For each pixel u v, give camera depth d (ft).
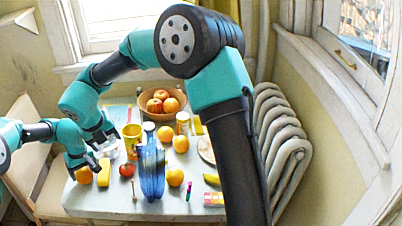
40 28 3.945
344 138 1.447
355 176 1.283
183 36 0.956
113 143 3.565
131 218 2.772
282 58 2.830
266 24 2.652
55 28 3.828
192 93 1.007
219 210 2.408
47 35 4.014
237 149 0.906
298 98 2.505
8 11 3.814
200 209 2.490
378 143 0.868
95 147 2.536
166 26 1.031
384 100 0.764
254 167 0.878
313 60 1.793
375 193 0.909
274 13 2.642
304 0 1.903
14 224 5.988
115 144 3.209
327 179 1.820
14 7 3.744
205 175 2.687
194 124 3.393
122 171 2.995
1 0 3.682
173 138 3.353
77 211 2.926
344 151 1.494
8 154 1.695
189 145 3.018
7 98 5.200
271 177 2.461
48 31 3.891
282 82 2.970
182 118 3.128
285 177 2.392
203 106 0.969
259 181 0.871
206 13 0.869
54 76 4.571
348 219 1.276
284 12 2.314
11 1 3.672
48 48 4.188
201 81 0.946
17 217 6.127
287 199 2.597
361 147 1.160
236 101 0.896
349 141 1.359
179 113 3.213
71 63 4.220
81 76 2.058
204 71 0.925
